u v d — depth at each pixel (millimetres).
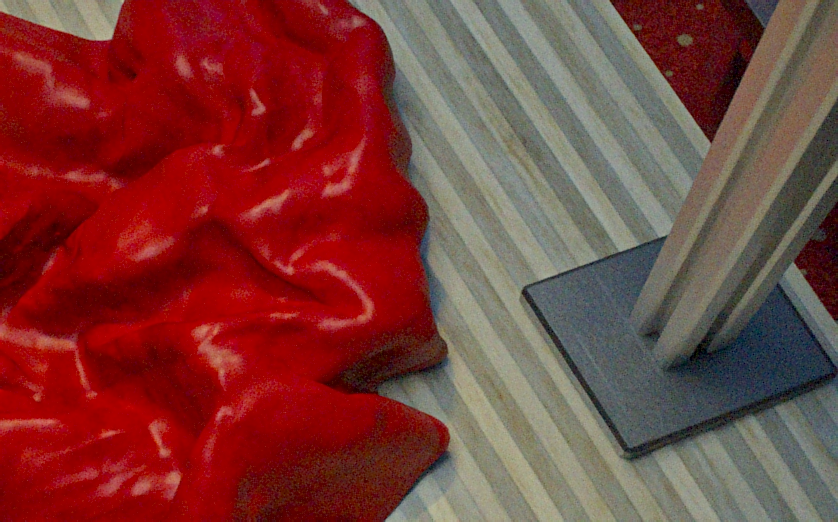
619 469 517
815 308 534
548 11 566
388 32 563
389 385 525
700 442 520
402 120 553
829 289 1423
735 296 465
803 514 514
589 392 514
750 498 515
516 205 544
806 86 318
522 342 530
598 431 521
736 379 514
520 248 540
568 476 517
